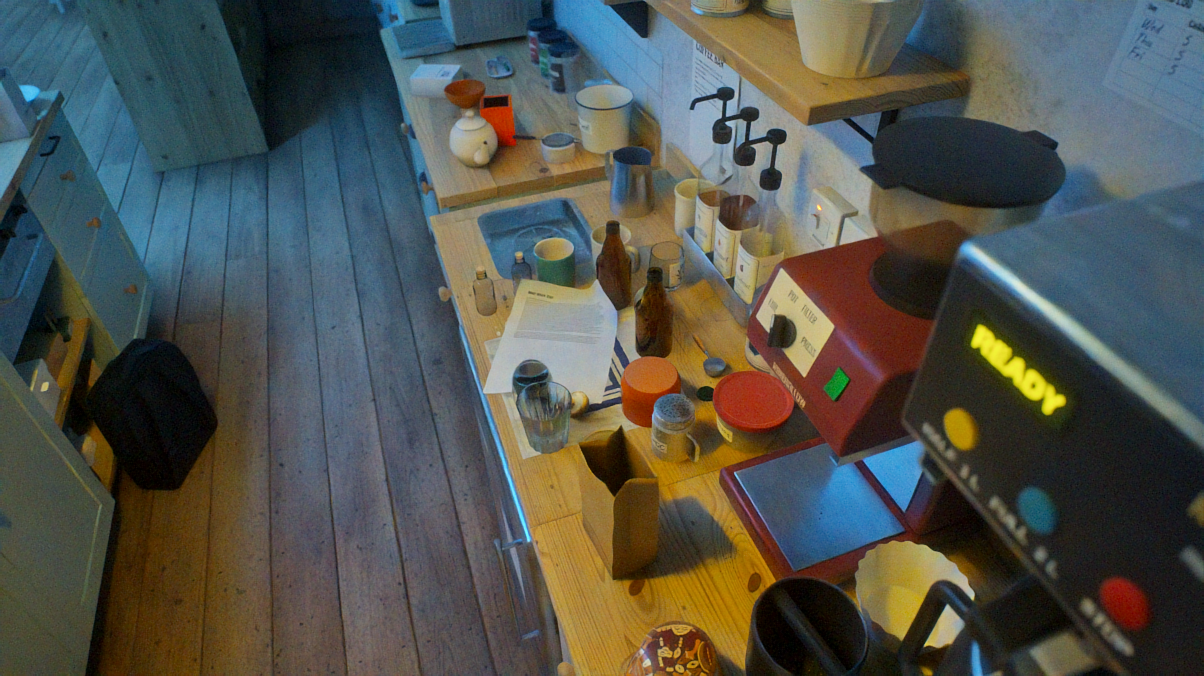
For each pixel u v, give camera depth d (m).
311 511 2.177
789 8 1.026
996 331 0.352
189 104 3.657
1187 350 0.301
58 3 5.915
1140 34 0.670
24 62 5.121
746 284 1.351
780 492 1.033
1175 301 0.325
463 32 2.471
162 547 2.094
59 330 2.176
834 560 0.954
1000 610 0.382
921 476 0.931
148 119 3.634
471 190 1.792
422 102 2.192
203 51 3.533
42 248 2.032
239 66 3.638
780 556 0.961
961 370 0.384
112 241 2.553
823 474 1.054
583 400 1.203
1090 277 0.340
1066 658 0.449
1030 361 0.336
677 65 1.679
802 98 0.836
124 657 1.849
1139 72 0.679
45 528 1.717
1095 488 0.319
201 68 3.576
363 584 1.993
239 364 2.671
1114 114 0.718
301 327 2.821
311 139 4.036
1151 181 0.699
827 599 0.881
